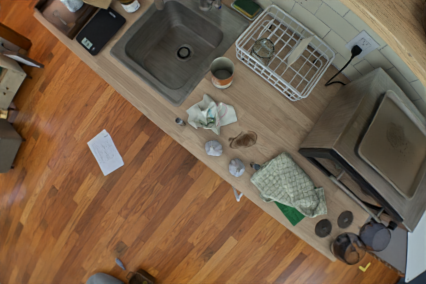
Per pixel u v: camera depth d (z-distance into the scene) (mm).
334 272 1608
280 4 677
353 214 740
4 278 1583
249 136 750
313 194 715
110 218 1625
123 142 1648
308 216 699
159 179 1638
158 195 1634
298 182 709
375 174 497
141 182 1637
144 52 901
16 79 1482
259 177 731
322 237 737
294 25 729
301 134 751
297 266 1612
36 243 1609
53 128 1652
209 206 1632
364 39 539
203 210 1630
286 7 671
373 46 534
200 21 806
